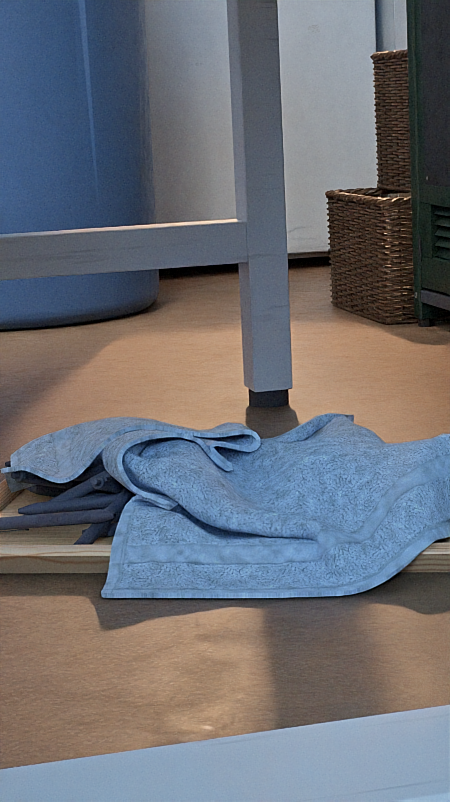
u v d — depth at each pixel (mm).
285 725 973
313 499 1313
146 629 1162
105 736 969
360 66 3451
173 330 2666
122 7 2734
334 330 2581
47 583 1285
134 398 2070
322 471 1320
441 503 1293
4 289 2706
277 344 1957
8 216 2686
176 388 2128
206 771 355
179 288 3258
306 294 3062
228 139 3409
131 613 1200
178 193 3403
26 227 2694
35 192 2689
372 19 3440
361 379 2130
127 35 2753
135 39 2777
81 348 2517
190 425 1882
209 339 2548
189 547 1271
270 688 1034
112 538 1365
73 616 1199
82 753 945
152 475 1320
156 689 1042
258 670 1068
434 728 372
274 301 1947
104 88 2720
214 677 1059
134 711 1006
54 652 1122
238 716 990
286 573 1245
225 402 2014
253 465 1395
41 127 2675
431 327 2564
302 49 3415
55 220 2708
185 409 1981
